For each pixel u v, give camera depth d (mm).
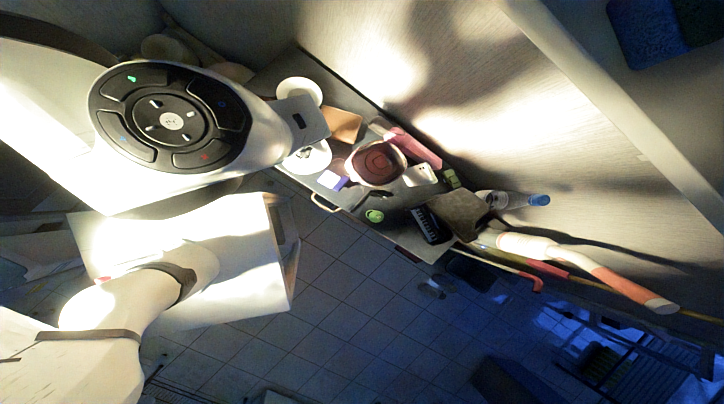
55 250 1039
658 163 184
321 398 1598
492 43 288
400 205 597
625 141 306
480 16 269
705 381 1599
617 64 151
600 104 169
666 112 162
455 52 327
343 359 1595
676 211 360
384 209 590
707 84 166
